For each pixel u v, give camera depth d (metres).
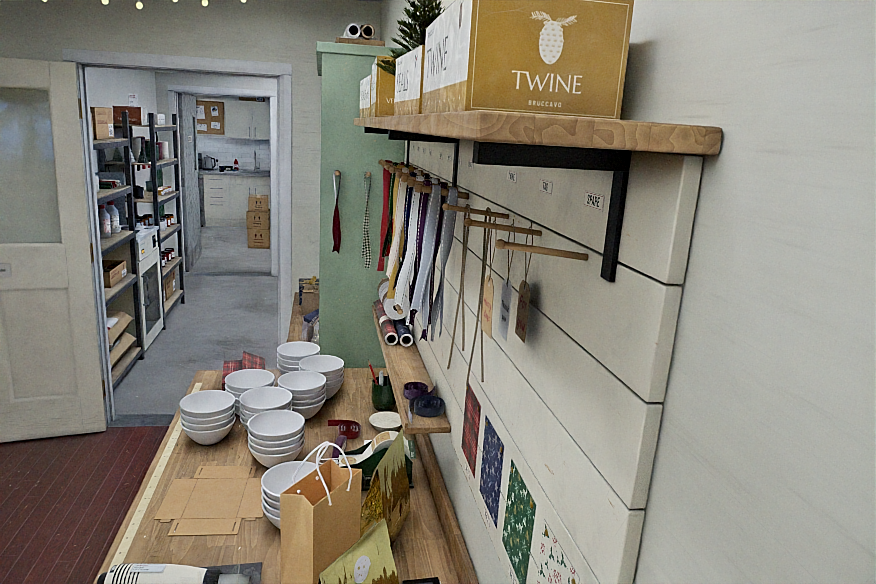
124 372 4.181
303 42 3.269
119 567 1.154
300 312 3.202
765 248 0.433
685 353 0.528
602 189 0.641
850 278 0.362
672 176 0.513
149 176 6.346
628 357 0.584
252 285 6.834
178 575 1.149
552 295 0.776
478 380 1.132
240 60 3.223
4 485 2.981
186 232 7.095
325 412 1.989
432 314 1.277
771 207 0.428
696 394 0.512
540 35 0.548
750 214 0.449
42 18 3.024
